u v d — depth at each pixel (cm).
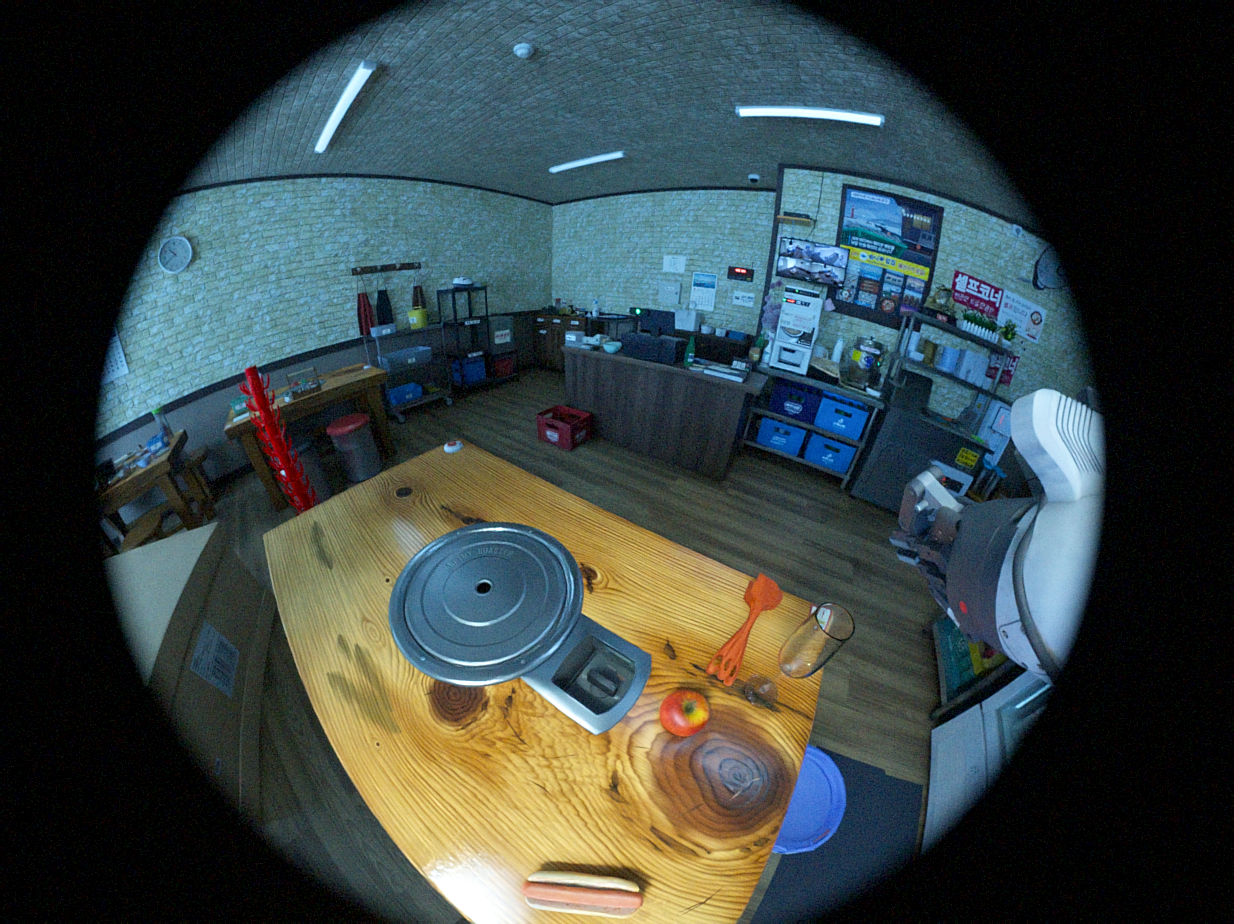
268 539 55.0
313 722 66.8
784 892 33.2
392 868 36.2
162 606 40.0
